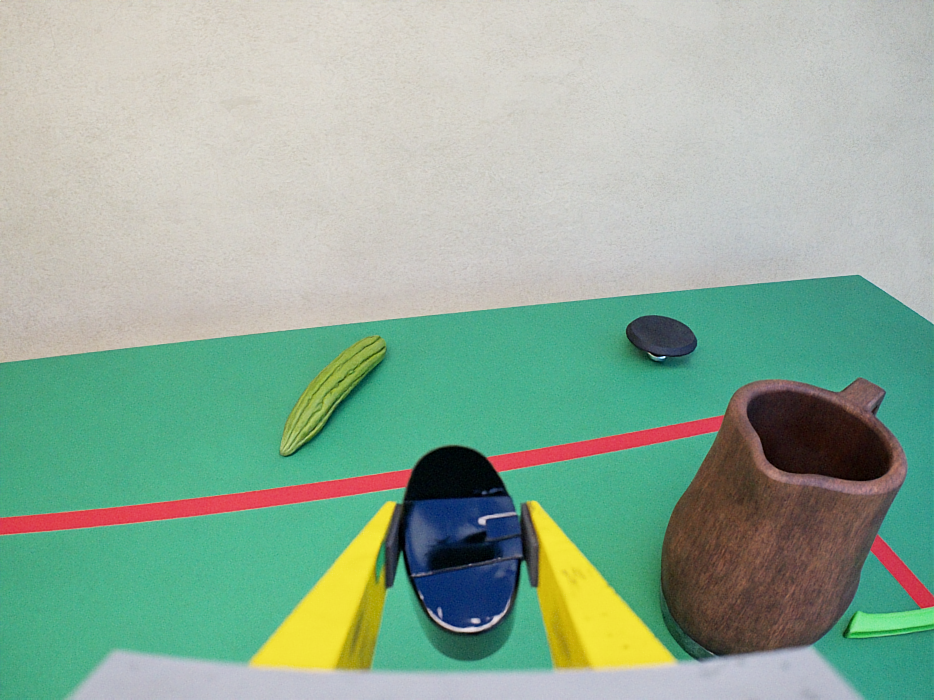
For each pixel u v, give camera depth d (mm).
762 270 1036
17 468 500
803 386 360
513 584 158
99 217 712
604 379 660
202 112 684
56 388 606
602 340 729
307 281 835
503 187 836
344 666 97
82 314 770
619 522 489
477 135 788
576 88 786
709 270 1005
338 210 794
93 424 561
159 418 576
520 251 896
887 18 831
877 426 328
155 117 671
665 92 818
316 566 442
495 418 599
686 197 918
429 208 825
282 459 538
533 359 689
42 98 619
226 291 811
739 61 818
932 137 980
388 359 680
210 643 379
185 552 443
